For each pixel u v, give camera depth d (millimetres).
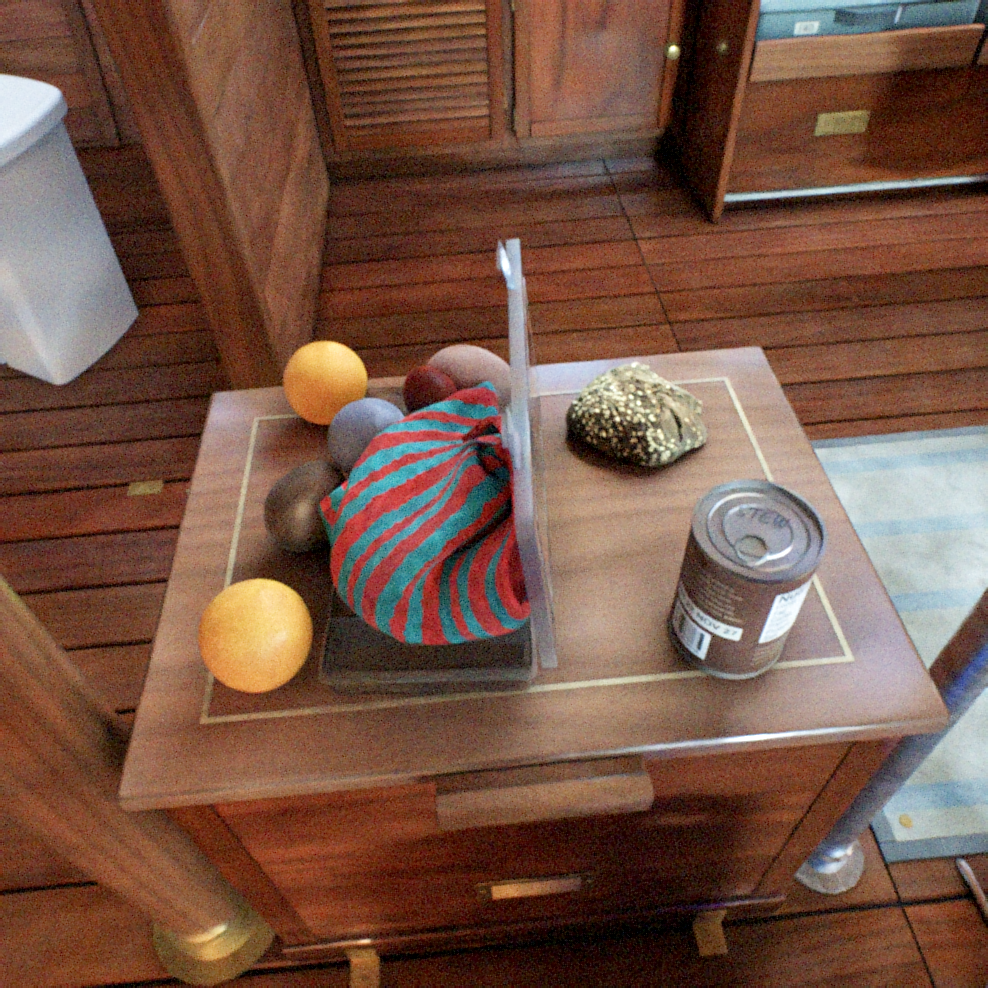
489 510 473
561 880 726
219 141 1002
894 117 1708
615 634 557
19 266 1364
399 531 499
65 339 1499
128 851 627
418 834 620
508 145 1982
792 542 467
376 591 484
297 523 577
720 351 766
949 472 1280
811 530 474
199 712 530
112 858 621
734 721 510
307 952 817
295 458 690
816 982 816
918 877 879
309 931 786
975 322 1549
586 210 1906
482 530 485
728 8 1614
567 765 500
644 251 1772
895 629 551
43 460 1392
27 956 862
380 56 1798
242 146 1165
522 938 848
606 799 480
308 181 1715
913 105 1692
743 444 679
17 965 856
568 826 634
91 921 883
